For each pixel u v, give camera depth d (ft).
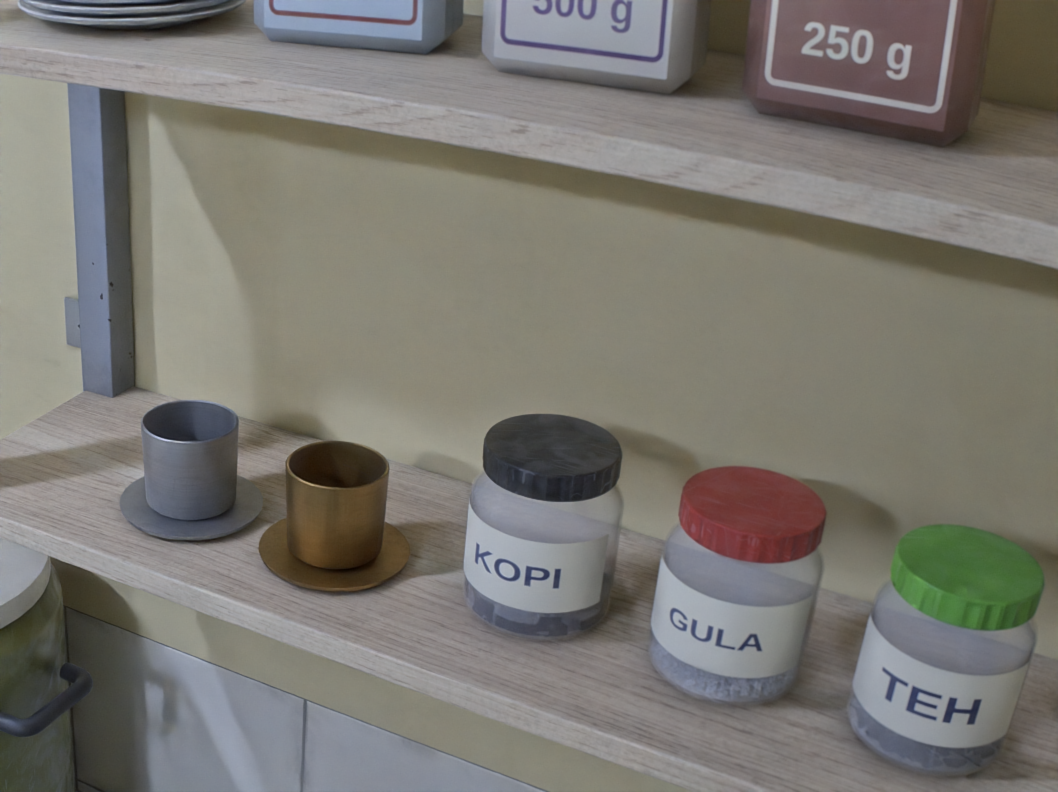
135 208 3.733
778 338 2.873
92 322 3.832
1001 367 2.615
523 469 2.747
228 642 4.159
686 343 3.001
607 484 2.763
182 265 3.718
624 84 2.424
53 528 3.334
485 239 3.188
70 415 3.819
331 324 3.523
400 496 3.403
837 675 2.742
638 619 2.939
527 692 2.751
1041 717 2.586
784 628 2.581
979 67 2.090
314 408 3.654
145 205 3.710
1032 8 2.329
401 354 3.439
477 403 3.369
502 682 2.781
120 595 4.345
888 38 2.102
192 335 3.791
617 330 3.085
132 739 4.578
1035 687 2.666
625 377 3.118
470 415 3.393
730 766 2.533
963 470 2.738
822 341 2.819
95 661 4.532
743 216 2.818
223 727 4.312
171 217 3.677
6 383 4.271
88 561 3.272
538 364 3.233
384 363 3.478
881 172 2.033
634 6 2.335
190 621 4.216
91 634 4.492
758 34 2.229
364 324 3.467
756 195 2.085
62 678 4.045
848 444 2.868
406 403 3.486
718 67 2.574
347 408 3.594
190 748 4.435
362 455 3.158
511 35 2.465
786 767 2.520
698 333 2.976
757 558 2.531
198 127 3.518
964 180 2.005
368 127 2.431
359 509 3.024
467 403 3.385
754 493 2.638
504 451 2.808
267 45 2.742
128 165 3.690
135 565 3.192
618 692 2.736
